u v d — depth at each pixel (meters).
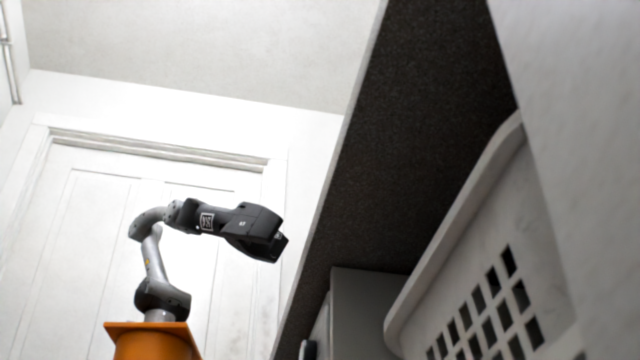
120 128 2.432
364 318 0.973
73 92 2.525
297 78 2.599
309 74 2.582
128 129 2.436
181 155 2.457
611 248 0.284
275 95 2.669
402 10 0.666
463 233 0.664
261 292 2.092
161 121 2.517
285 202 2.377
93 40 2.459
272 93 2.661
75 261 2.108
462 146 0.818
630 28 0.290
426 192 0.888
